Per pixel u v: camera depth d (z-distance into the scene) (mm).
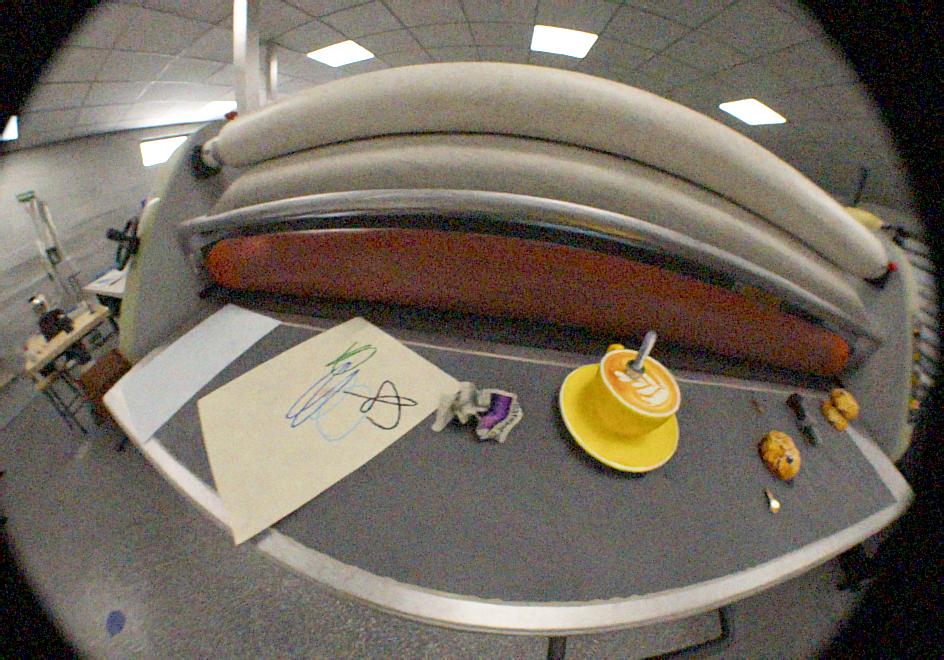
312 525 165
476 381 307
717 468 184
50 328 442
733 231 213
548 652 100
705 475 182
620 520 167
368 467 215
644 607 102
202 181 369
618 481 198
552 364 332
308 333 373
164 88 992
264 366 310
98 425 776
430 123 276
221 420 231
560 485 202
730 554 108
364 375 307
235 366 306
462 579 141
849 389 188
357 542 160
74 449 629
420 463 222
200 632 334
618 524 165
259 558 671
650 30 803
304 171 307
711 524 139
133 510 586
